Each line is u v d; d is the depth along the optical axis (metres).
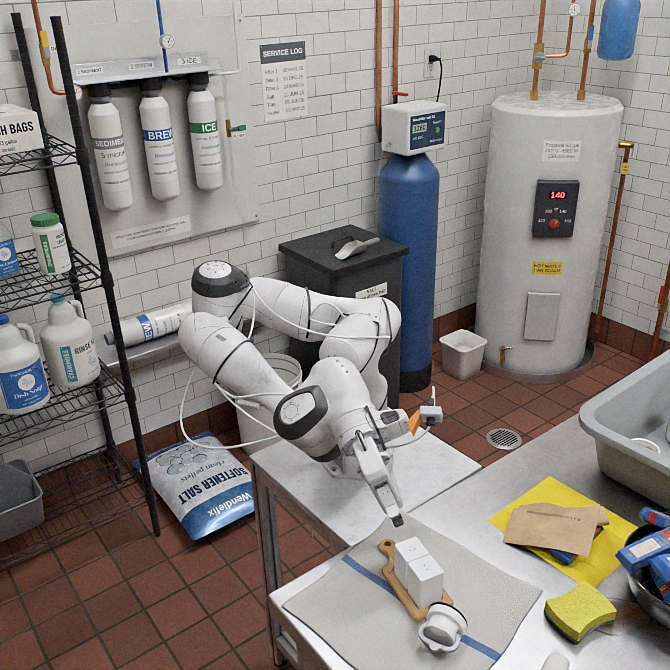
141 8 2.172
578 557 1.173
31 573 2.328
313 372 1.254
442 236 3.418
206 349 1.348
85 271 2.374
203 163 2.377
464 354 3.251
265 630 2.102
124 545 2.433
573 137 2.798
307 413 1.197
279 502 2.610
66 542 2.453
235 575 2.298
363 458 1.075
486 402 3.173
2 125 1.759
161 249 2.519
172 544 2.431
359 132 2.872
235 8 2.275
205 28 2.302
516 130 2.879
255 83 2.505
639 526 1.235
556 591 1.112
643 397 1.451
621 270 3.415
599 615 1.035
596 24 3.131
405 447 1.665
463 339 3.442
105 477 2.730
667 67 2.936
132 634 2.101
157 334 2.467
